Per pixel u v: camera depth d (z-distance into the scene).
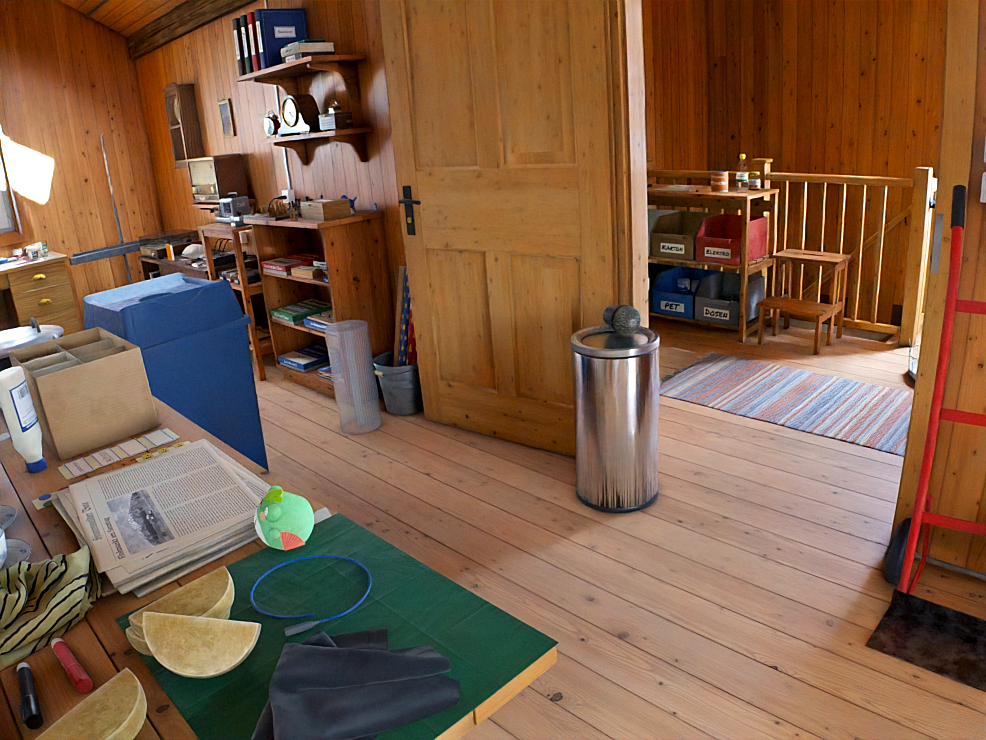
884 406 3.110
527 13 2.360
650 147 4.814
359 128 3.252
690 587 2.049
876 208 4.603
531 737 1.572
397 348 3.479
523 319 2.817
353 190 3.585
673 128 4.972
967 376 1.804
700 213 4.452
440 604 0.887
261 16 3.254
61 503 1.159
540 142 2.504
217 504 1.111
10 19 4.529
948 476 1.916
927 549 1.866
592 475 2.465
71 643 0.832
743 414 3.156
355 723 0.686
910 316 3.790
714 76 5.135
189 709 0.726
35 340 2.040
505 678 0.757
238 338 2.639
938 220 1.730
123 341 1.529
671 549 2.240
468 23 2.510
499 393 3.021
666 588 2.055
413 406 3.442
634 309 2.407
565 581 2.128
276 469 2.979
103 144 4.979
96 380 1.398
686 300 4.325
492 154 2.642
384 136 3.276
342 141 3.313
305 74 3.593
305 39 3.448
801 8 4.517
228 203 3.927
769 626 1.855
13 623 0.842
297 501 1.008
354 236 3.378
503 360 2.946
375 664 0.750
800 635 1.806
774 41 4.729
